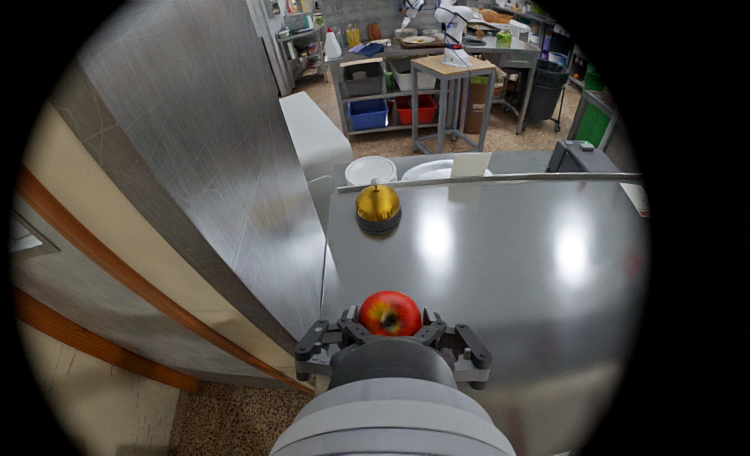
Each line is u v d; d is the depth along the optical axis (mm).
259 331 283
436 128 2497
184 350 775
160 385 1190
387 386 85
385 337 195
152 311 501
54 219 129
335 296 405
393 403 72
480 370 151
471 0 4677
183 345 717
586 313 293
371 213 443
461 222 439
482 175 482
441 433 59
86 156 101
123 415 921
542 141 2106
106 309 541
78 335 746
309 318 335
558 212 405
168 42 105
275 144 259
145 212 129
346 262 439
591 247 348
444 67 1480
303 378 177
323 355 184
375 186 437
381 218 444
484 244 403
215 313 250
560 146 641
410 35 1925
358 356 132
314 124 1157
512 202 441
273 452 75
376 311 246
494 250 392
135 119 91
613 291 295
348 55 1886
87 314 613
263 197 225
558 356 274
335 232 483
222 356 771
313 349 185
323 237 458
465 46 1684
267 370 432
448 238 425
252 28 204
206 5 132
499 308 336
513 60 1664
